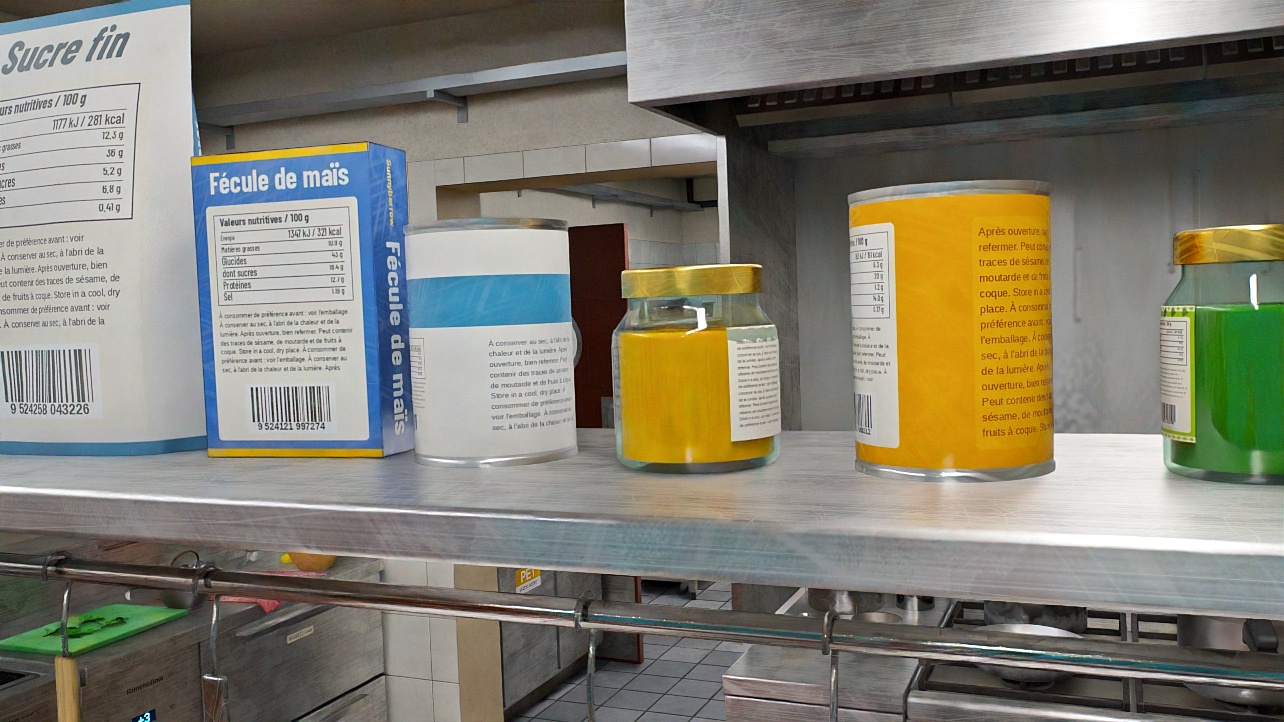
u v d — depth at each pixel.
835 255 2.873
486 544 0.457
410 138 3.367
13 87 0.721
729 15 1.894
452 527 0.463
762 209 2.629
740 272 0.528
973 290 0.471
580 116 3.138
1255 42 2.056
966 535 0.381
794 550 0.405
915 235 0.477
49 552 2.905
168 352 0.688
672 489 0.487
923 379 0.480
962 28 1.745
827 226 2.876
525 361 0.578
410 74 3.352
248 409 0.650
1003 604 2.417
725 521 0.416
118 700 2.560
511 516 0.452
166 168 0.687
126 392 0.679
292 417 0.642
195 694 2.775
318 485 0.536
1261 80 2.454
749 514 0.423
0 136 0.718
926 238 0.475
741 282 0.529
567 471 0.551
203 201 0.650
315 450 0.640
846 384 2.883
